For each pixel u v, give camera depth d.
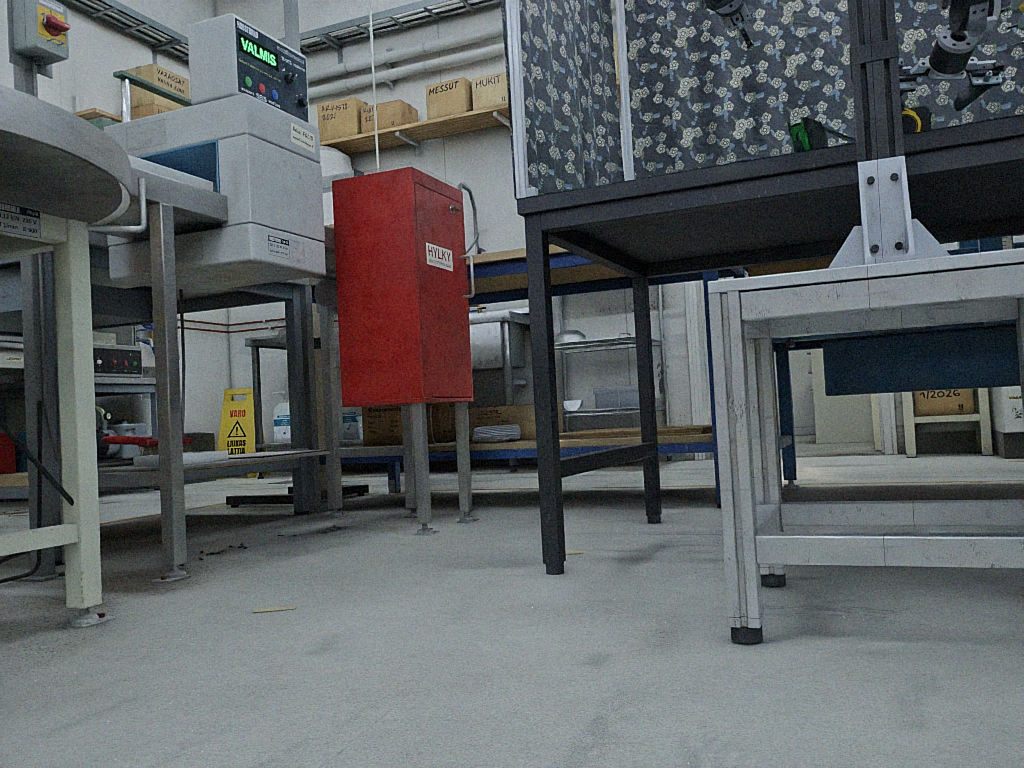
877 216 1.226
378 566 1.896
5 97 1.166
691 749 0.796
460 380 2.581
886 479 3.267
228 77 2.095
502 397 5.521
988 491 2.709
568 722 0.881
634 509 2.717
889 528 2.058
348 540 2.346
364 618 1.398
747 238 2.093
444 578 1.711
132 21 5.542
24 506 4.200
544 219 1.702
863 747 0.781
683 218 1.833
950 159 1.409
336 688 1.036
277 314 6.220
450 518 2.735
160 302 1.886
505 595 1.519
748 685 0.967
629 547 1.975
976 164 1.394
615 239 2.019
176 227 2.190
